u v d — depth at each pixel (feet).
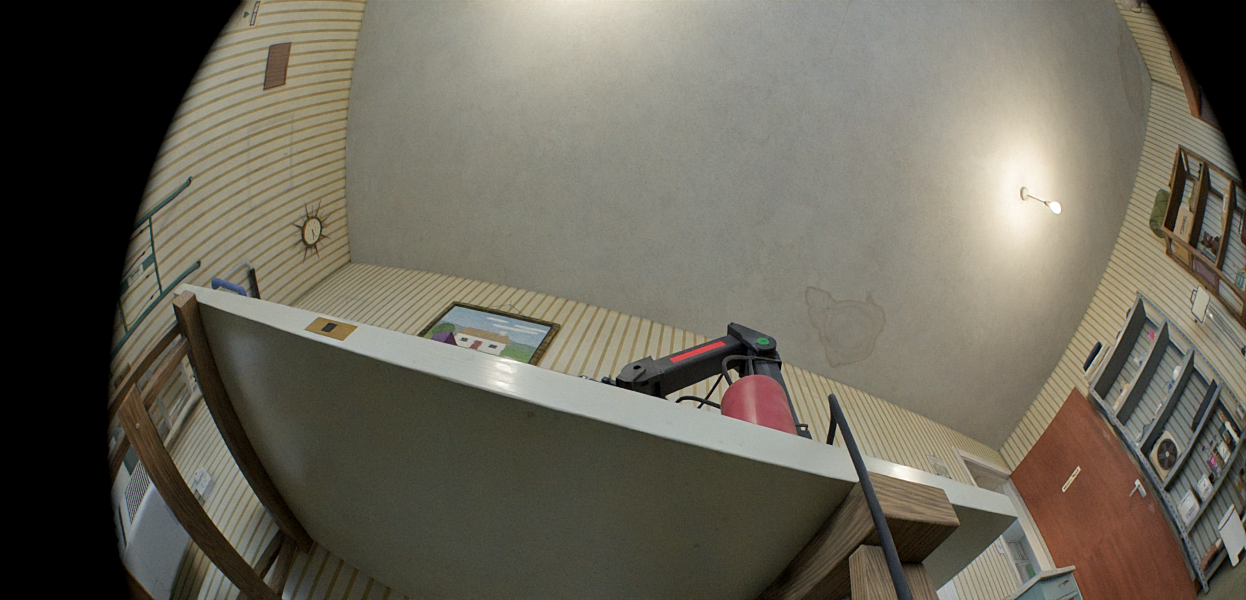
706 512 0.990
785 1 2.843
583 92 3.816
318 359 0.631
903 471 1.043
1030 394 7.095
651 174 4.728
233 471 1.301
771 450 0.898
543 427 0.797
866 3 2.608
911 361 6.716
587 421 0.785
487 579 1.394
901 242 5.178
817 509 0.990
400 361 0.679
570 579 1.299
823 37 3.169
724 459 0.857
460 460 0.879
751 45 3.394
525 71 3.436
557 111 3.961
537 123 4.038
